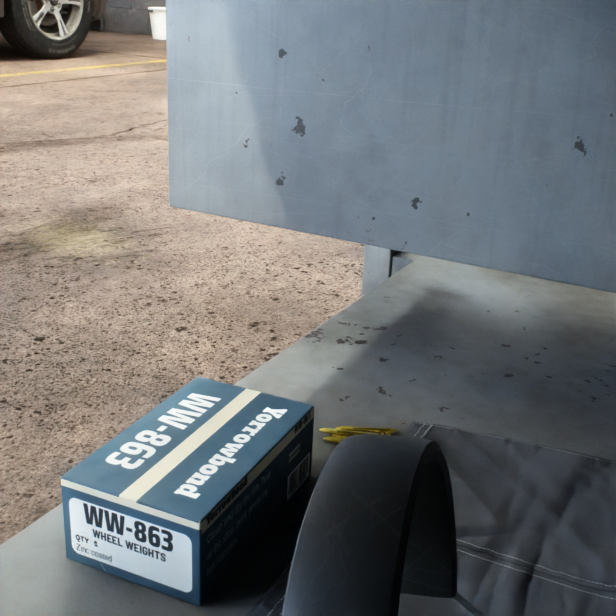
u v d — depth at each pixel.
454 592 0.370
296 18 0.687
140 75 4.886
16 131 3.065
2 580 0.514
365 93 0.678
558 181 0.626
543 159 0.627
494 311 0.979
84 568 0.528
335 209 0.722
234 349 1.364
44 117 3.377
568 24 0.591
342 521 0.256
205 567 0.495
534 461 0.667
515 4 0.604
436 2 0.630
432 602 0.509
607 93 0.592
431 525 0.360
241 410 0.603
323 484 0.272
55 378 1.239
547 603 0.513
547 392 0.788
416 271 1.103
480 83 0.632
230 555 0.525
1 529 0.902
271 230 2.015
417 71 0.653
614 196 0.610
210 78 0.743
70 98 3.900
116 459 0.535
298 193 0.734
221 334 1.419
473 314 0.967
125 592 0.509
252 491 0.539
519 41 0.610
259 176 0.748
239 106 0.737
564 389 0.796
